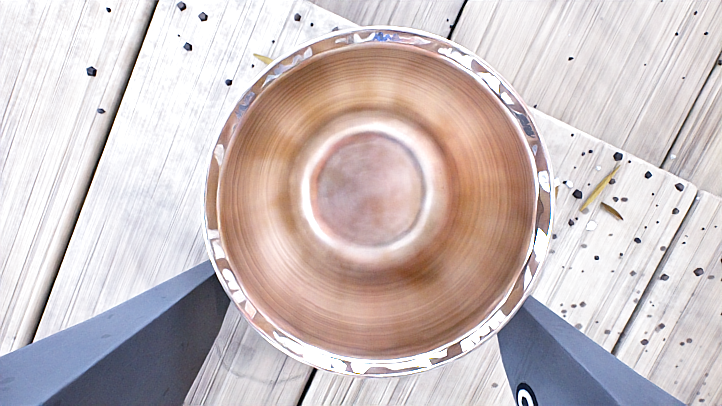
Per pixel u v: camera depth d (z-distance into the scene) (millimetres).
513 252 84
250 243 98
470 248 112
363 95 115
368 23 163
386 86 110
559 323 79
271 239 113
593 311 147
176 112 136
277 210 120
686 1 163
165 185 139
